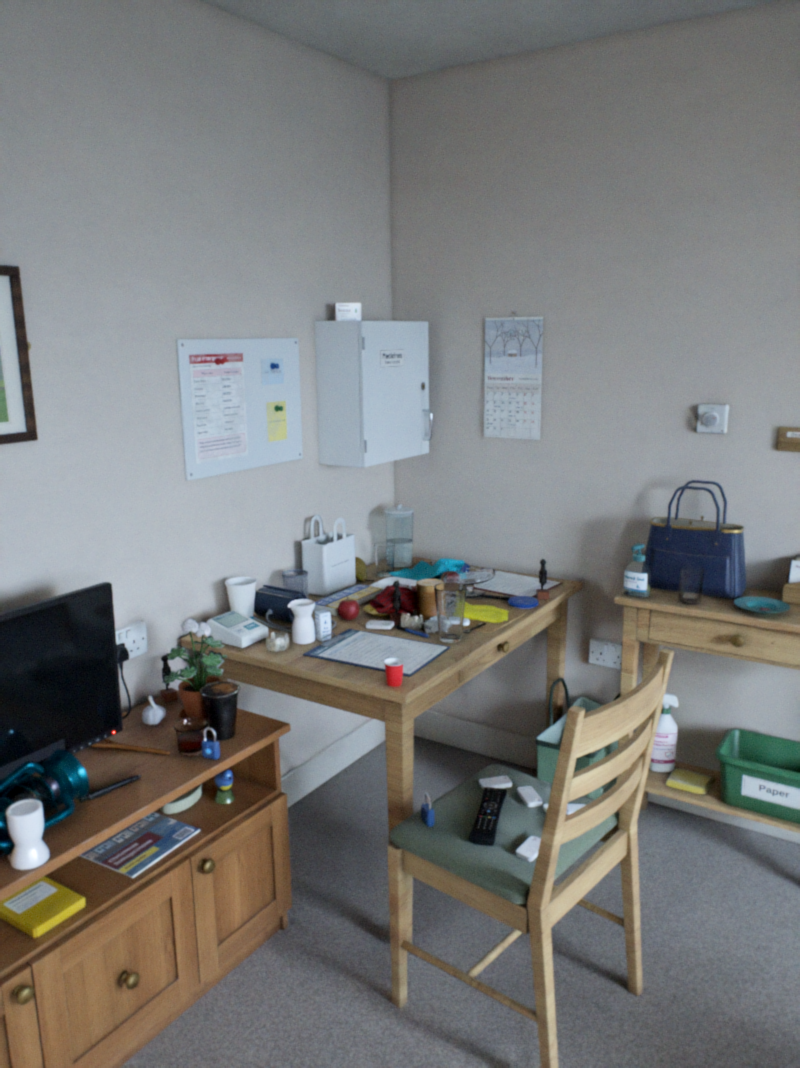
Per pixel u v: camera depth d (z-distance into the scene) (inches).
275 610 98.53
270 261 100.59
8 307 73.80
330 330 107.36
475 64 108.62
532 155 106.95
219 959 81.62
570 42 101.47
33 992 62.72
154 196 85.63
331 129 106.97
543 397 112.55
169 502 91.91
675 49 95.76
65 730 73.98
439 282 117.48
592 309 106.69
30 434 76.46
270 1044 76.44
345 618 99.23
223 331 95.60
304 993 82.33
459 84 110.29
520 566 119.39
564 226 106.53
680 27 95.05
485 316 114.76
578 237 105.86
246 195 96.13
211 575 98.46
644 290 102.80
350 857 103.69
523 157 107.63
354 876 100.04
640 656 112.35
